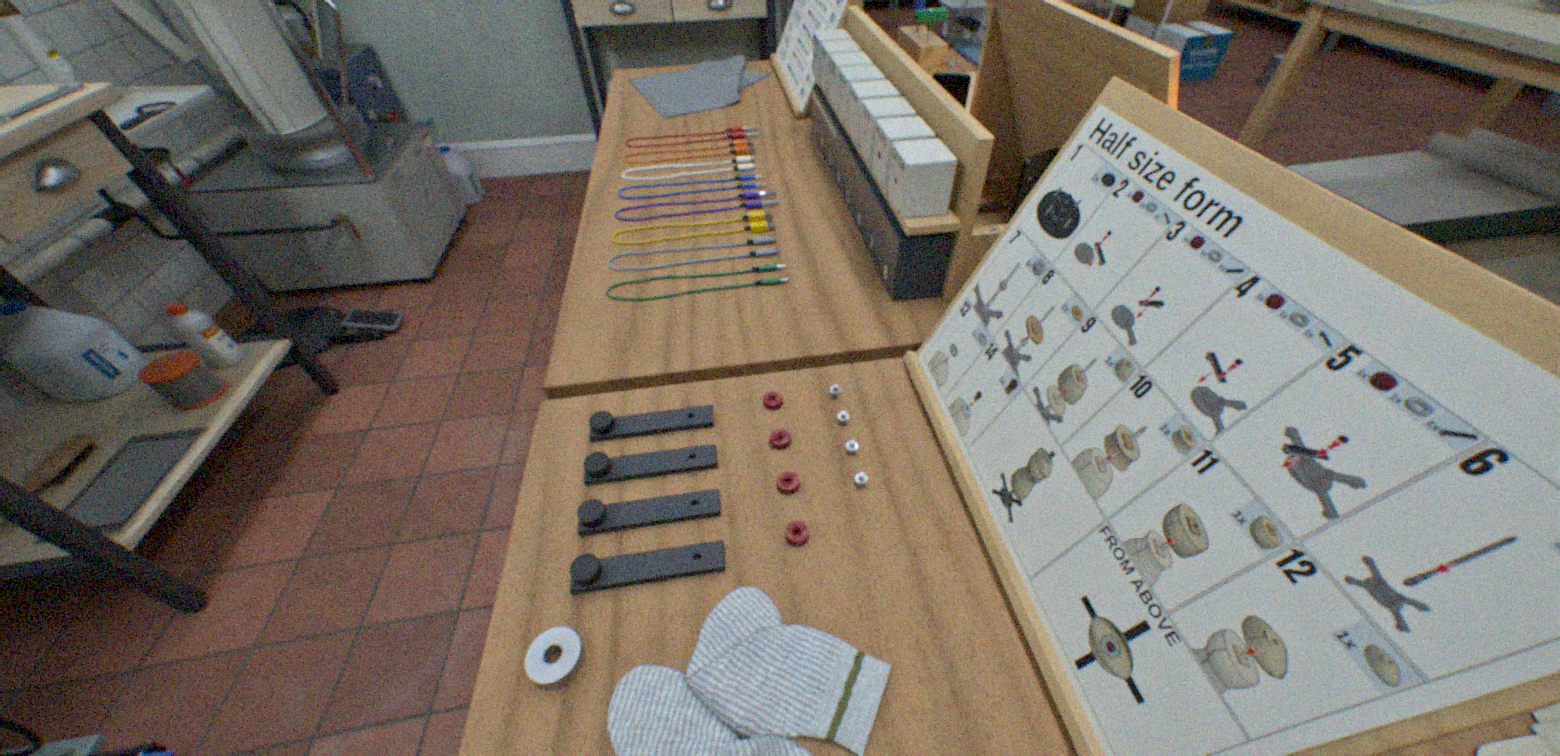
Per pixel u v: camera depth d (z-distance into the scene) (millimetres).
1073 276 476
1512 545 247
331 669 1247
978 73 900
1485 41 1566
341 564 1421
